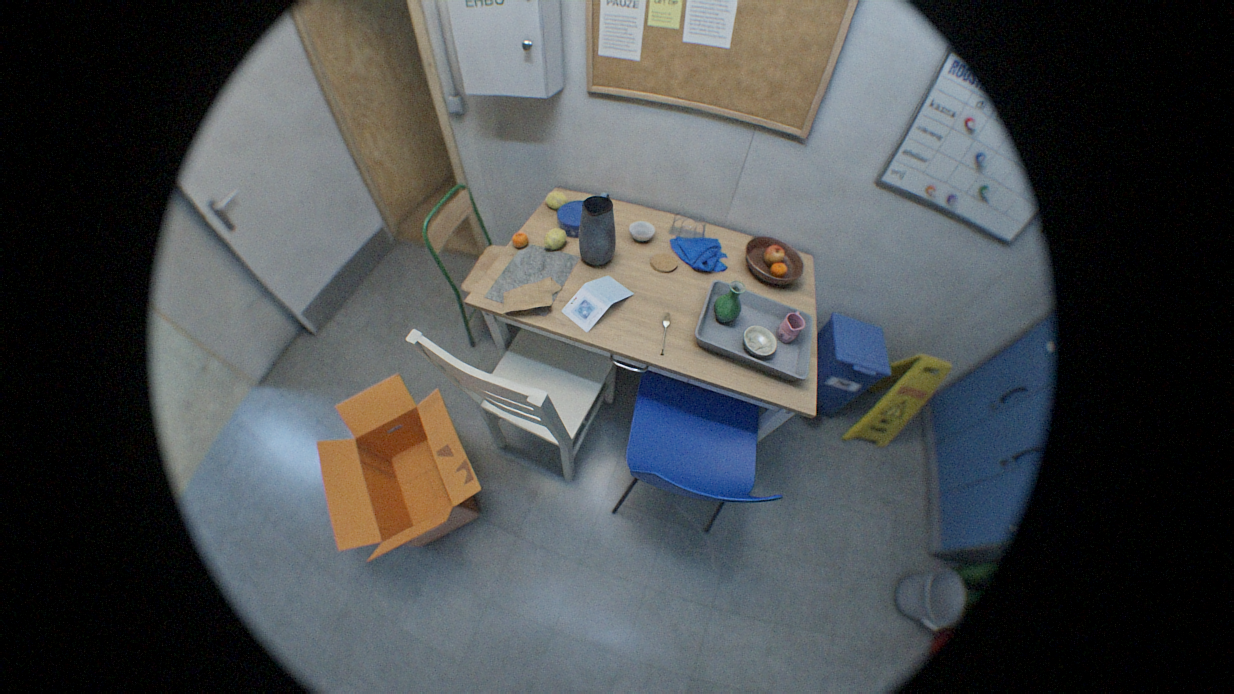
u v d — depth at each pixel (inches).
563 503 57.07
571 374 51.26
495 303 44.22
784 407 37.05
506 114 50.92
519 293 43.97
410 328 77.12
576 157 53.89
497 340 53.17
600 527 54.93
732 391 38.36
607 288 44.47
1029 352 39.10
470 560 50.91
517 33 34.70
